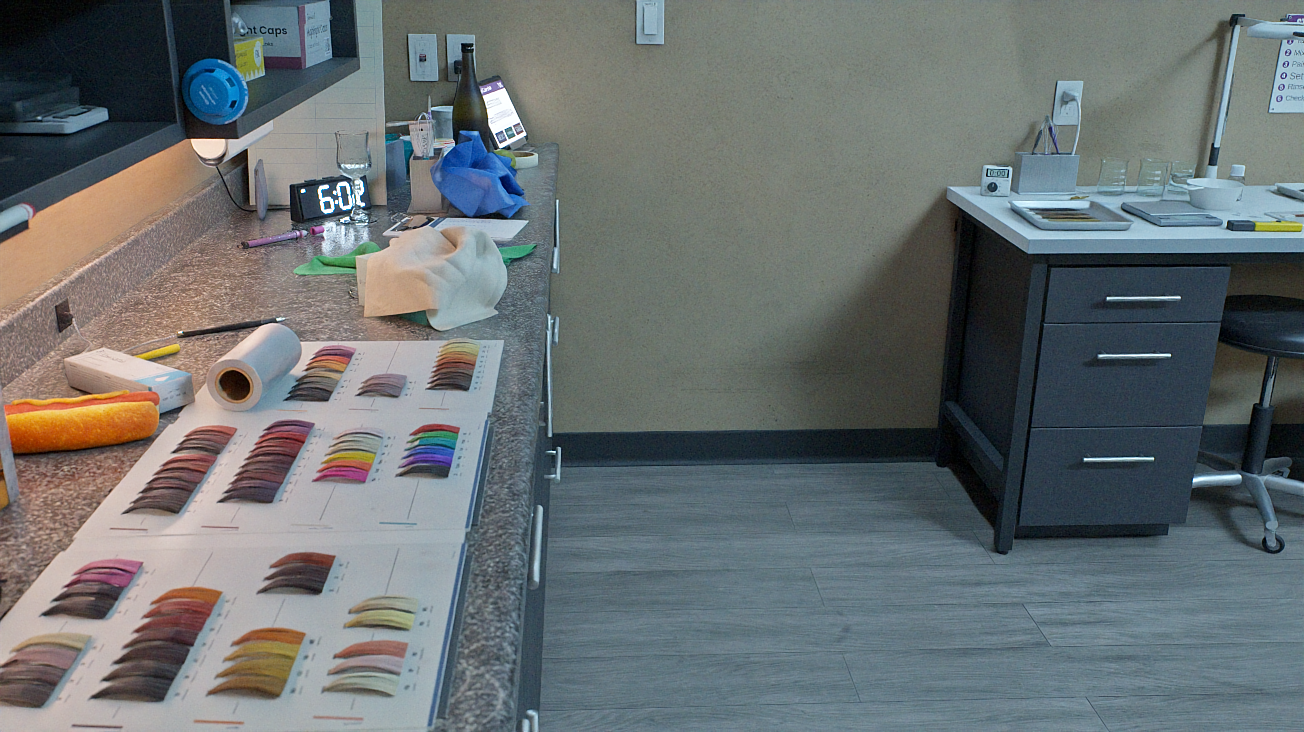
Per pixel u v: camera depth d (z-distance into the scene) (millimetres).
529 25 3012
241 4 1813
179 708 796
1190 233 2711
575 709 2329
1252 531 3087
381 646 854
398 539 1023
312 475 1144
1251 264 3347
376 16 2306
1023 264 2882
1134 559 2935
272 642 853
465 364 1428
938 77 3120
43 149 1108
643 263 3234
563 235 3195
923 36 3083
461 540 1023
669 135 3125
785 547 2967
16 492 1102
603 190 3162
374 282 1643
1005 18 3081
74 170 1020
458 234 1647
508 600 937
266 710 795
